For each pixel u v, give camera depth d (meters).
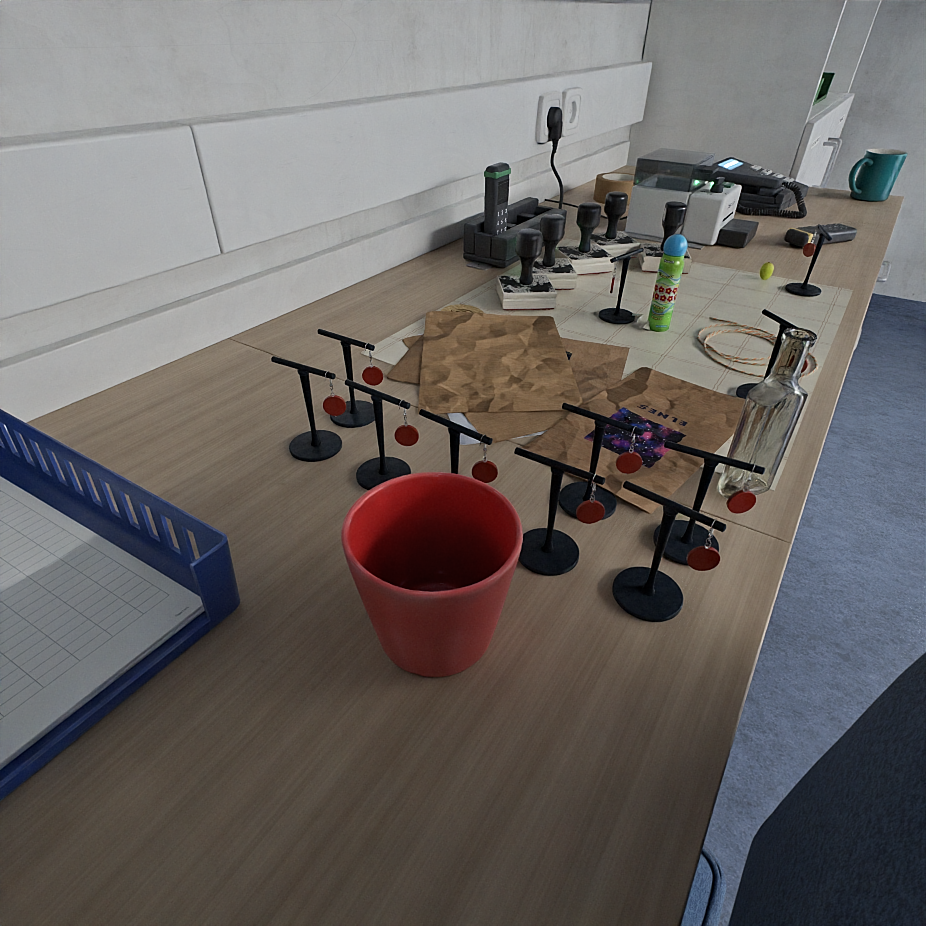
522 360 0.732
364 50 0.839
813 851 0.331
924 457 1.895
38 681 0.371
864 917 0.264
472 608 0.330
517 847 0.308
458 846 0.308
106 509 0.482
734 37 1.499
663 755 0.347
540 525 0.501
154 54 0.620
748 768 1.102
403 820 0.317
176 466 0.559
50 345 0.618
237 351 0.750
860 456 1.894
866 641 1.331
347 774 0.336
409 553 0.421
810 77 1.460
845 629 1.356
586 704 0.372
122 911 0.286
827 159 2.043
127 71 0.605
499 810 0.322
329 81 0.806
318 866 0.300
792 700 1.212
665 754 0.348
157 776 0.334
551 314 0.858
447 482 0.398
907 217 2.551
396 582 0.423
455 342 0.769
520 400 0.655
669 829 0.316
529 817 0.319
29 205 0.531
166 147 0.611
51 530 0.476
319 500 0.523
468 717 0.363
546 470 0.563
